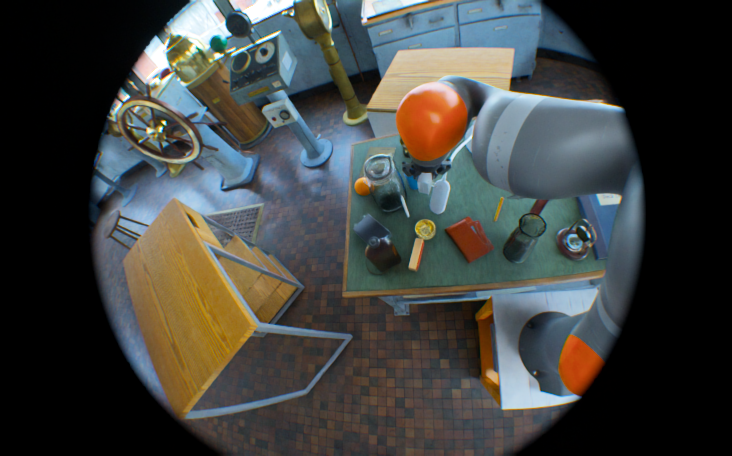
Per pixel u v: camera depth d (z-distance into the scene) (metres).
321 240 2.043
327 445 1.334
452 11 1.677
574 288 1.065
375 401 1.388
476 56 1.361
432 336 1.467
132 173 4.119
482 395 1.238
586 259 0.671
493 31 1.781
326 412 1.432
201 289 0.921
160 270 1.058
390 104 1.378
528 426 1.081
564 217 0.748
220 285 0.900
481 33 1.808
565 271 0.679
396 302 1.310
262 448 1.412
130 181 3.994
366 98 2.748
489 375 1.162
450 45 1.922
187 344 0.823
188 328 0.855
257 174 2.723
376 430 1.308
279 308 1.811
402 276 0.832
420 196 0.954
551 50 2.120
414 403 1.323
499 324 0.801
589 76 1.968
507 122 0.279
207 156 2.402
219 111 2.559
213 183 2.937
